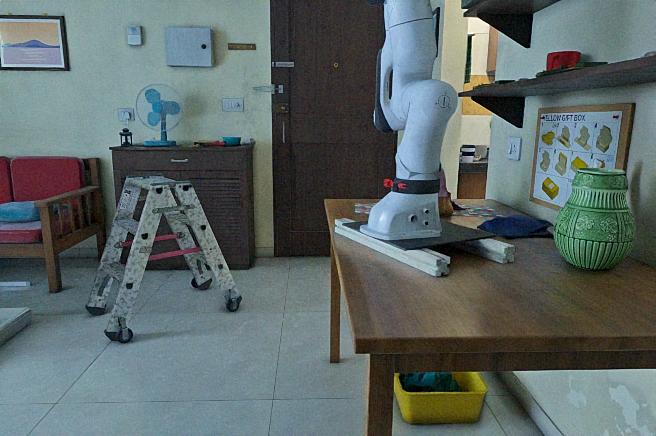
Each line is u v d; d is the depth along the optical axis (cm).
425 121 107.8
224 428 161.8
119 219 253.3
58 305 267.6
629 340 72.4
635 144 115.9
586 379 136.4
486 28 338.4
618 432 122.3
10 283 297.5
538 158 162.3
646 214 112.2
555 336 71.9
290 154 352.6
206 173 314.6
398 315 78.9
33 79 332.8
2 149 341.9
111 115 340.2
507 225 140.0
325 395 181.8
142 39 330.4
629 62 84.5
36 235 282.1
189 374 196.0
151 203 224.3
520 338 71.6
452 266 106.1
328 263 351.0
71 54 330.4
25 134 340.4
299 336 231.5
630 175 117.7
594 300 86.3
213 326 241.9
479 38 339.6
